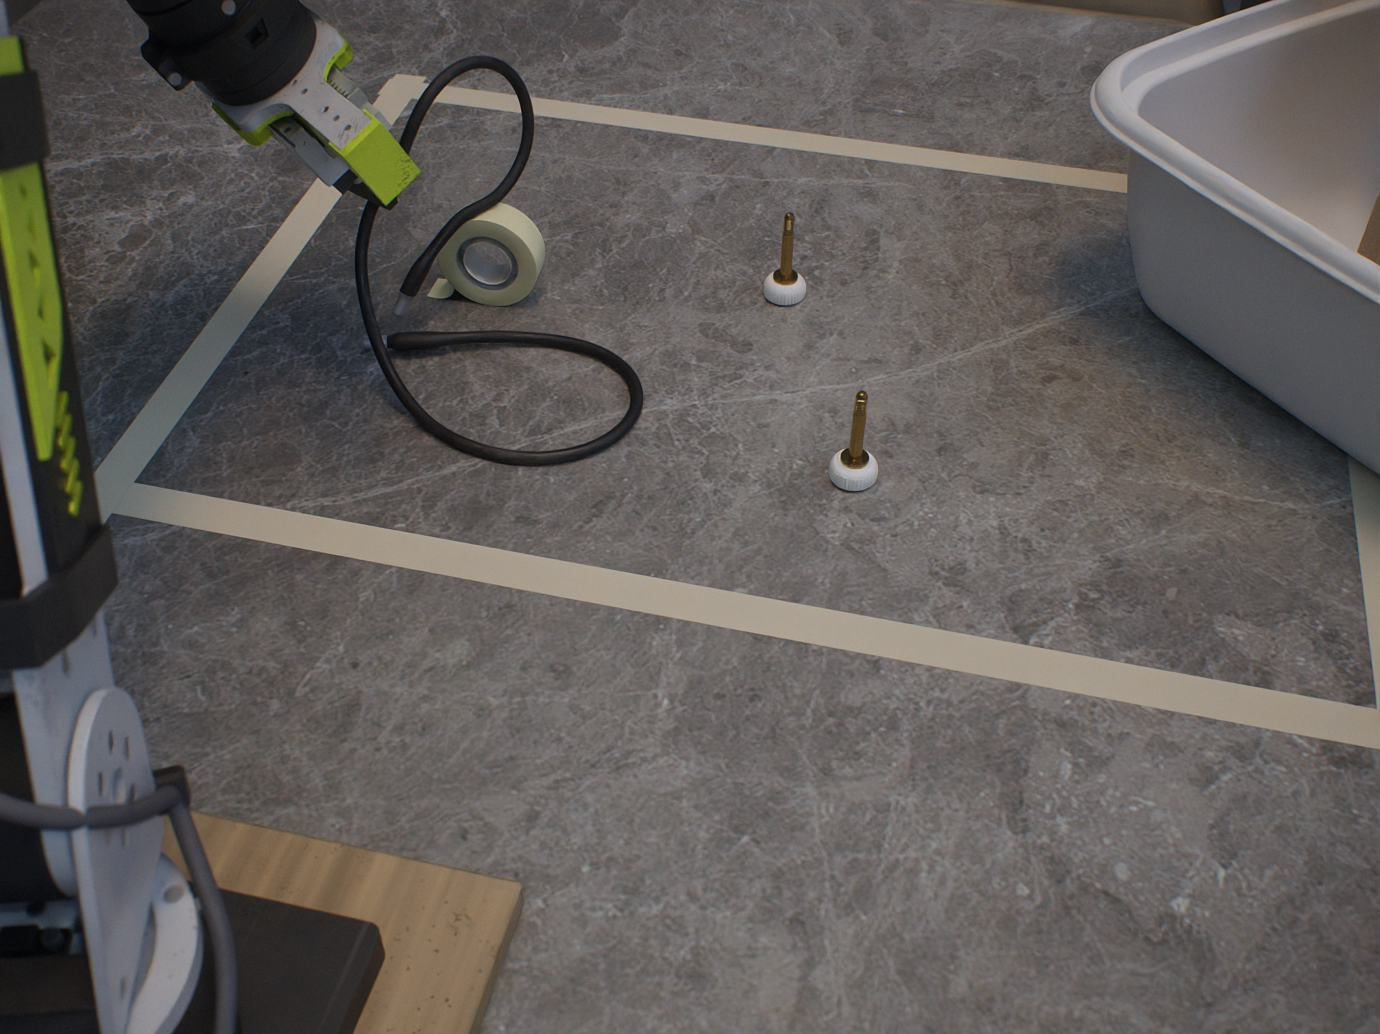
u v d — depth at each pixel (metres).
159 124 0.967
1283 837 0.580
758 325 0.815
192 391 0.771
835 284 0.844
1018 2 1.491
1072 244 0.874
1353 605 0.669
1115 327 0.816
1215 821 0.585
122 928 0.410
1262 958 0.543
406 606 0.664
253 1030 0.488
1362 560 0.689
